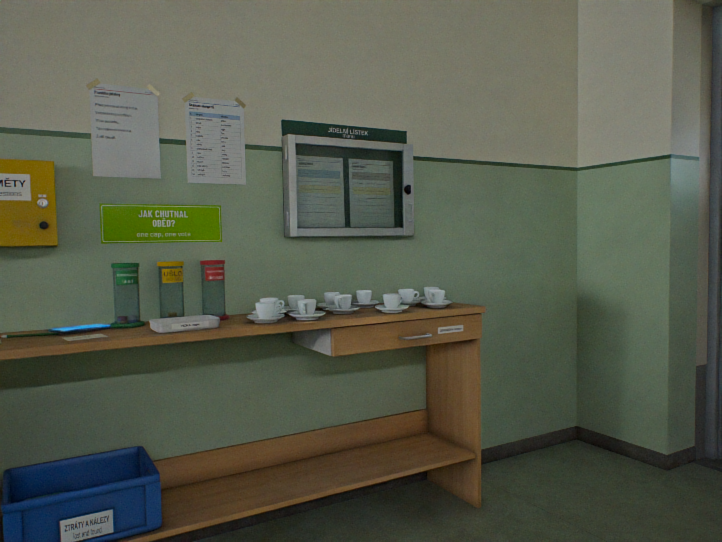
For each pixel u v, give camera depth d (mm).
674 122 2591
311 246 2290
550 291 2960
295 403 2284
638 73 2705
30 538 1567
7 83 1767
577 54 2986
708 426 2797
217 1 2069
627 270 2798
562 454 2883
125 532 1677
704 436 2811
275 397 2241
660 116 2622
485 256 2736
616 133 2817
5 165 1675
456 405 2409
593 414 3002
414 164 2516
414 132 2509
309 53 2252
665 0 2579
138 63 1948
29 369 1827
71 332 1764
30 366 1828
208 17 2056
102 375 1933
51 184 1735
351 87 2349
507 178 2784
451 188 2620
